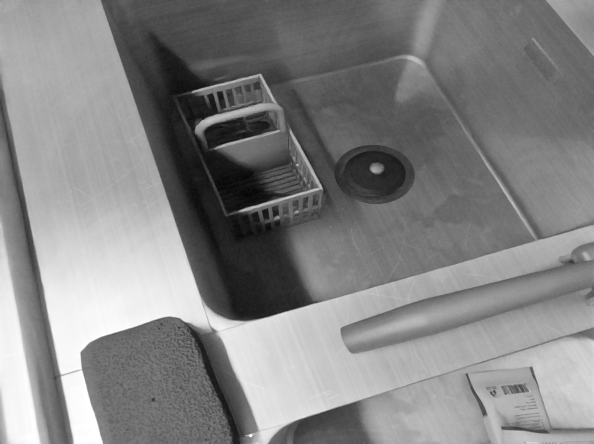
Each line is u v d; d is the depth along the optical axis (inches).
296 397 13.17
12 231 14.39
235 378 13.37
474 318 12.64
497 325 13.99
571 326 13.99
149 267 14.68
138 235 15.12
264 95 25.72
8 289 13.51
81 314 14.09
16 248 14.20
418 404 22.88
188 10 22.47
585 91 19.13
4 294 13.45
